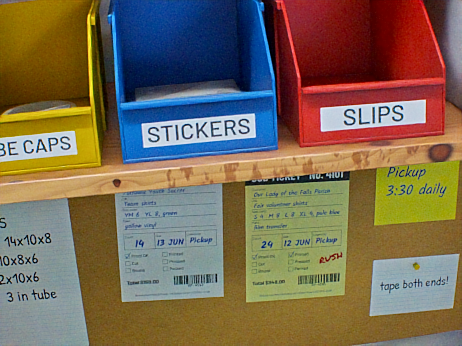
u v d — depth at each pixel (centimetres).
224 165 74.4
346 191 113.0
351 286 118.1
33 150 73.8
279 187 111.6
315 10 97.5
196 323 117.2
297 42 98.6
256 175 75.0
